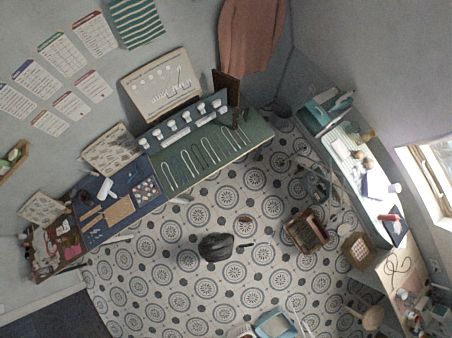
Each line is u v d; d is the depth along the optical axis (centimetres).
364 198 104.2
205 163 126.5
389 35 47.4
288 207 191.5
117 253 177.2
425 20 29.5
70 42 46.5
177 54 85.1
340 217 186.5
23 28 29.8
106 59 65.0
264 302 163.2
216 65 116.7
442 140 60.2
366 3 45.2
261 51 117.2
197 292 167.2
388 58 56.8
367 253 162.8
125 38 59.1
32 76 44.5
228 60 109.2
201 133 132.8
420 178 87.5
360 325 146.0
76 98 70.1
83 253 107.6
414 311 87.7
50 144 77.9
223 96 116.2
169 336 150.4
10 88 40.0
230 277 172.0
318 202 177.6
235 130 131.9
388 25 44.2
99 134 103.4
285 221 187.5
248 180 200.1
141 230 185.4
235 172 202.7
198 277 172.1
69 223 106.8
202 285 169.5
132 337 147.3
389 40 49.2
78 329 143.5
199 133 132.8
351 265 170.1
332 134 117.1
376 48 59.5
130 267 173.2
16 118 50.5
